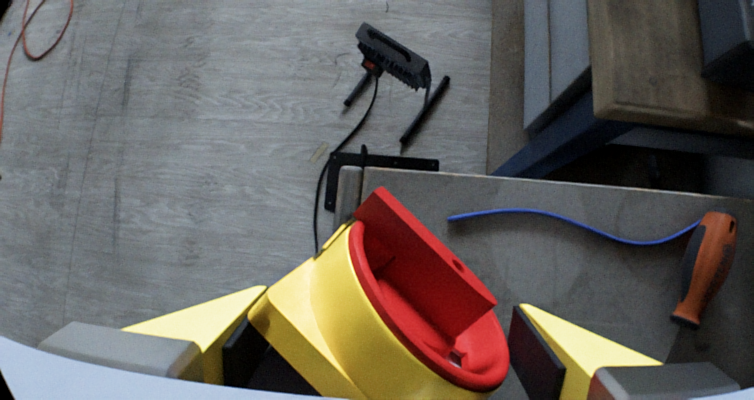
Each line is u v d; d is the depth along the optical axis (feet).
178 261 3.363
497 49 2.859
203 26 3.703
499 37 2.874
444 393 0.259
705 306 0.618
